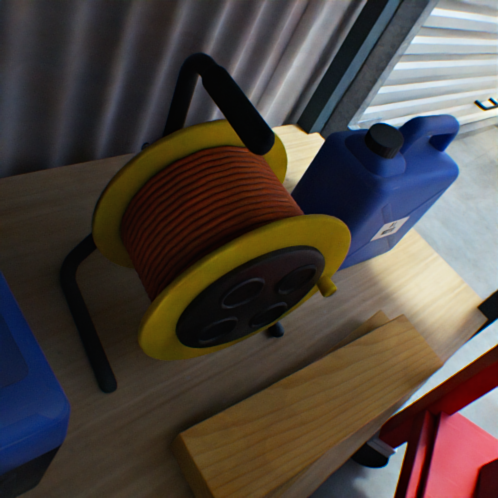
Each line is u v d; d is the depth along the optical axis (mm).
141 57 706
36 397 333
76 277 619
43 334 554
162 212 469
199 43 744
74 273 600
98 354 545
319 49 954
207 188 467
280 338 684
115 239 543
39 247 626
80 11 576
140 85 740
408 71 1181
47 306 578
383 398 586
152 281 476
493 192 1700
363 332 699
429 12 971
